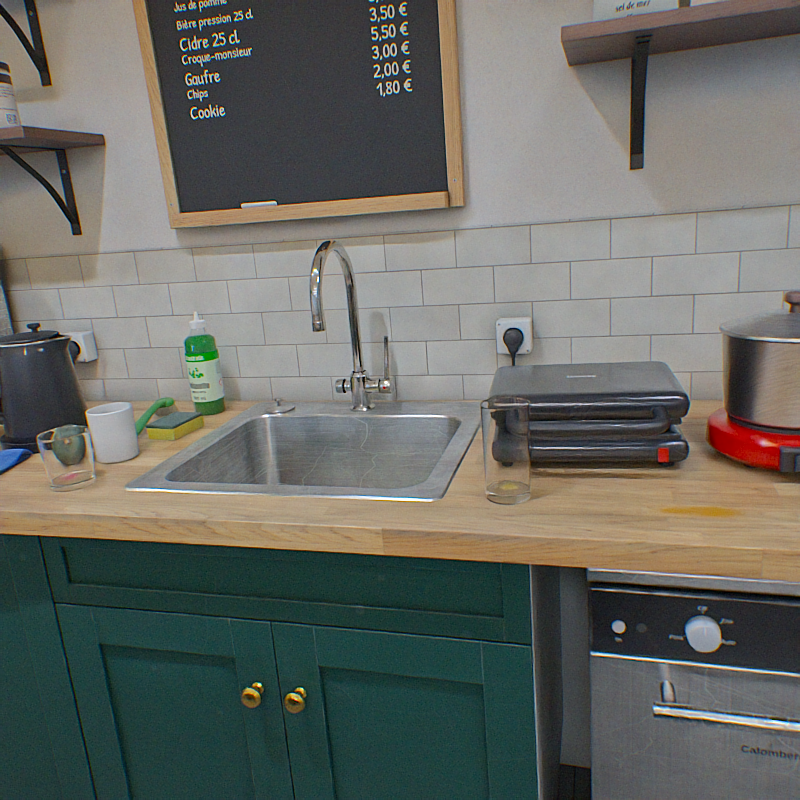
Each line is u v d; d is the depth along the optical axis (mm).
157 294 1669
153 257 1645
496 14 1326
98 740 1279
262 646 1124
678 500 974
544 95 1341
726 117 1274
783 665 898
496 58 1345
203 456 1349
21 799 1390
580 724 1692
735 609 894
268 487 1130
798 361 979
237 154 1512
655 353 1407
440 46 1341
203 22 1455
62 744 1307
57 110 1615
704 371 1393
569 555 900
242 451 1488
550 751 1295
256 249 1572
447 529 942
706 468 1073
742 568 846
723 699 936
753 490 987
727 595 897
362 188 1461
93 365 1772
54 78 1596
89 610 1200
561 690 1618
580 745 1708
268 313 1607
